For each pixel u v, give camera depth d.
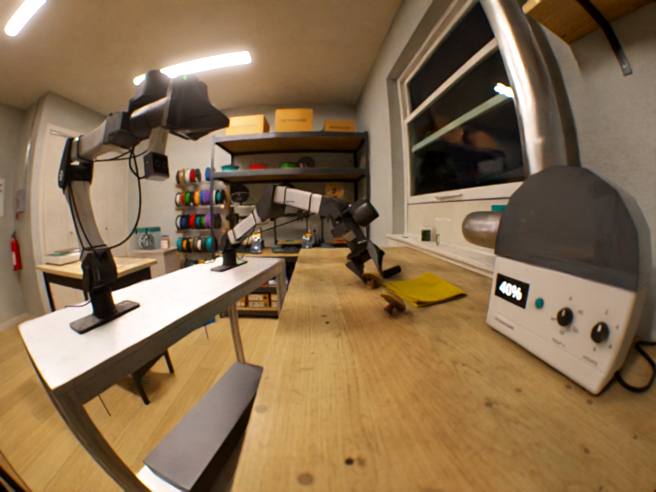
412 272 0.709
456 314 0.384
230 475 0.465
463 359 0.246
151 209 2.544
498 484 0.068
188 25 0.988
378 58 1.576
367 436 0.149
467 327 0.329
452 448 0.119
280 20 1.148
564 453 0.060
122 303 0.422
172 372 1.152
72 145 0.290
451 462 0.105
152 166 0.283
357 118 2.604
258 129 2.063
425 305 0.442
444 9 0.690
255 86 2.076
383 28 1.240
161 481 0.332
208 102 0.277
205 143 2.541
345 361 0.272
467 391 0.186
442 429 0.144
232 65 1.629
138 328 0.345
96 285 0.313
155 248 2.425
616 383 0.085
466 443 0.120
